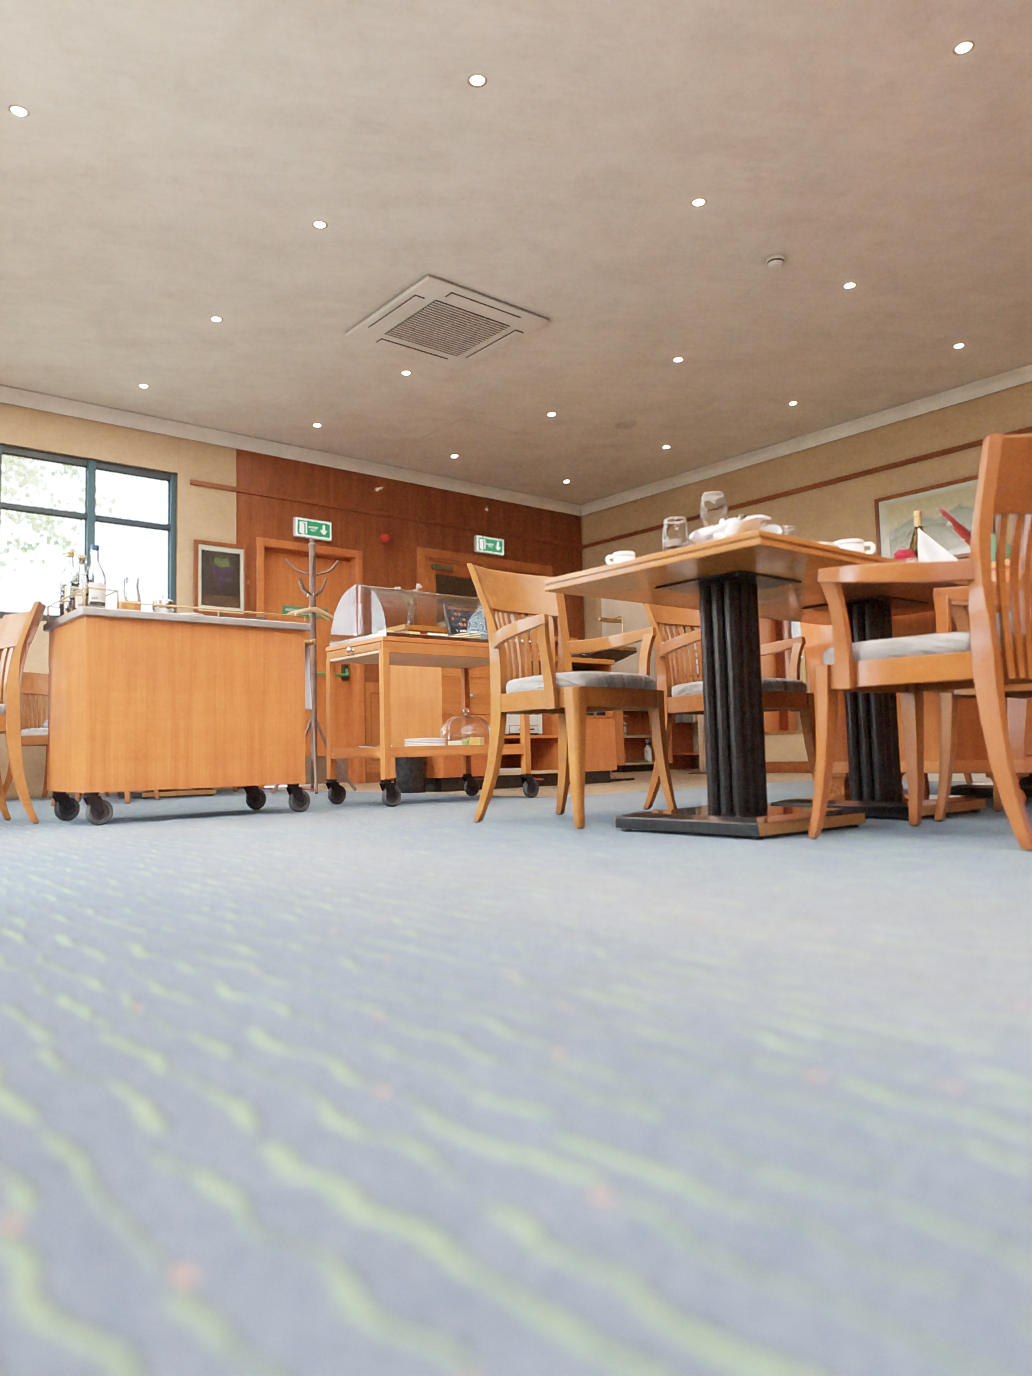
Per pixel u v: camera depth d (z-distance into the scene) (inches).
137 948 46.92
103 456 291.28
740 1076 26.45
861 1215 18.46
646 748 427.88
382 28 142.06
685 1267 16.77
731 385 285.24
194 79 151.69
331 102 157.80
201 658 153.02
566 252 207.01
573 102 159.28
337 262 208.77
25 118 159.82
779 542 90.65
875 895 57.63
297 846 99.68
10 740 148.79
